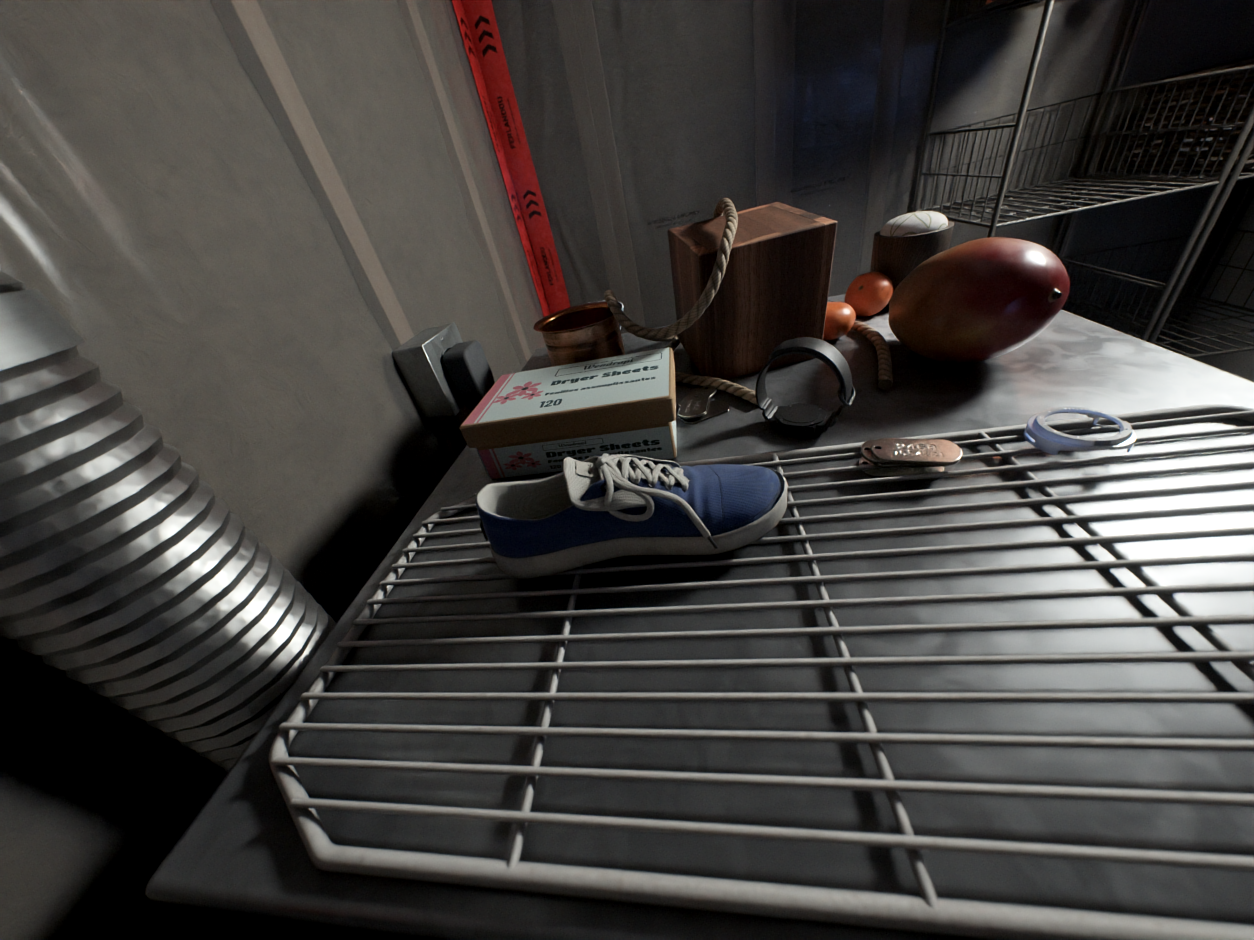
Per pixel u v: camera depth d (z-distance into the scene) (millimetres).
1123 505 241
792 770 173
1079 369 356
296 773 210
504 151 996
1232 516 222
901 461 283
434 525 366
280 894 175
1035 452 277
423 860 168
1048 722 168
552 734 194
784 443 357
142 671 226
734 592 248
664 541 258
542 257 1119
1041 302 325
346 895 170
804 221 411
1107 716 166
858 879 144
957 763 164
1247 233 918
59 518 190
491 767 187
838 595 232
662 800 174
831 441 346
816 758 174
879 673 196
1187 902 127
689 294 462
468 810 176
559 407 359
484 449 387
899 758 169
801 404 379
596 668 217
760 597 241
